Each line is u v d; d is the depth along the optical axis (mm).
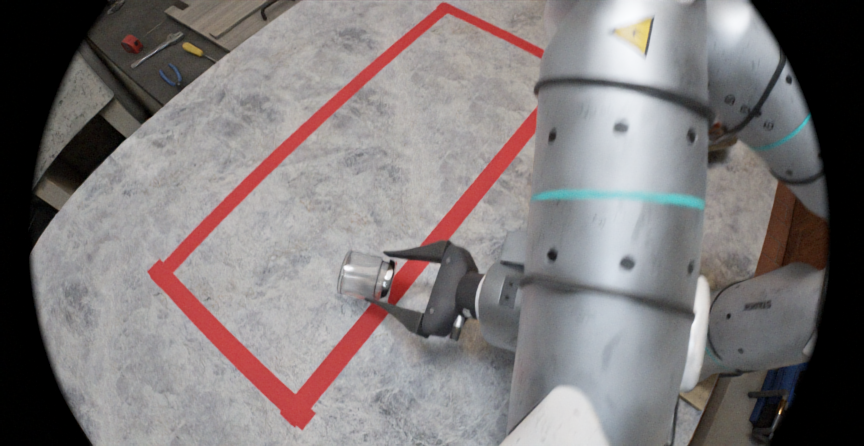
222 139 726
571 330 182
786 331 315
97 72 1440
